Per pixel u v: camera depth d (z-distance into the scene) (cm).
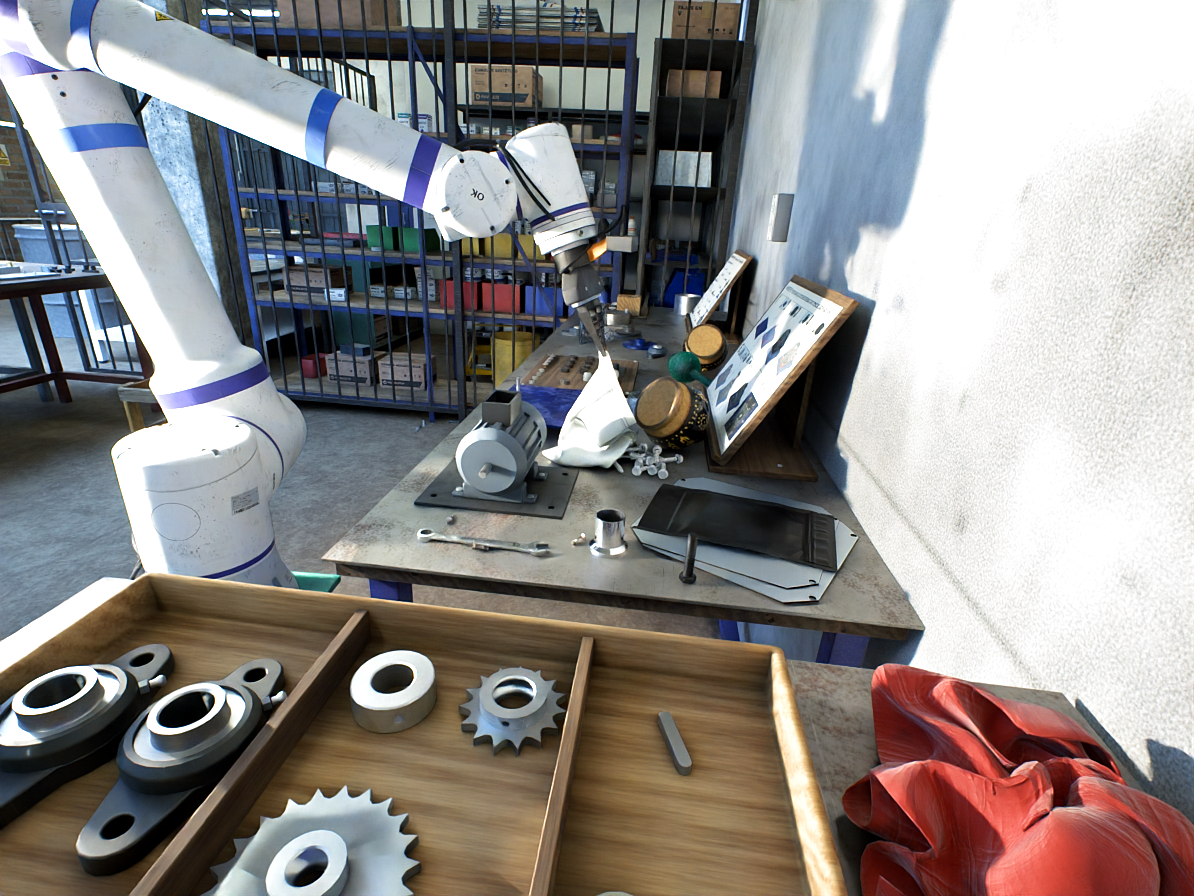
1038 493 47.8
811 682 41.4
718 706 37.8
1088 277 44.4
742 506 85.7
